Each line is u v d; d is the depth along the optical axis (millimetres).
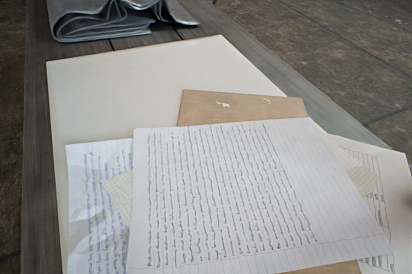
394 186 333
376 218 299
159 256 250
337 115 429
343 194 315
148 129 370
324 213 294
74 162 321
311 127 396
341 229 282
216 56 543
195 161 336
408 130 658
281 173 331
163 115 404
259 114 411
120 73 478
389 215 302
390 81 819
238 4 1225
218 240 266
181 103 421
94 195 298
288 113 418
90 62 498
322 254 262
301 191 313
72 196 296
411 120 687
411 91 785
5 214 443
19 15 1000
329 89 768
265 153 353
